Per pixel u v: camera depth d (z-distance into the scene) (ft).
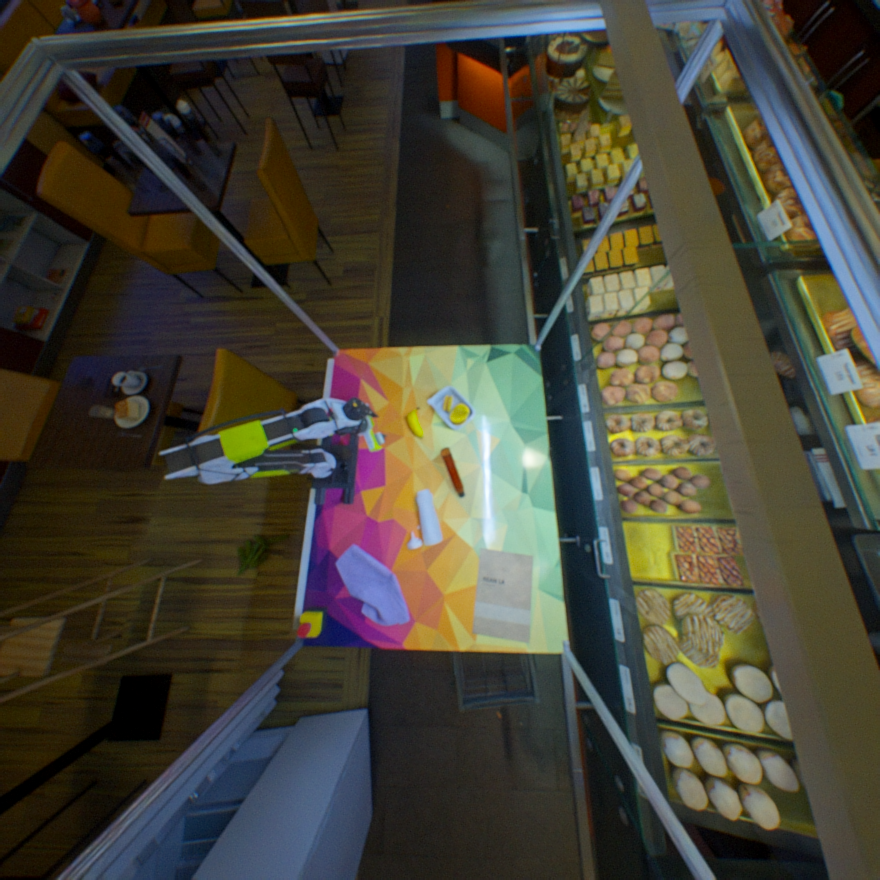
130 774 4.699
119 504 5.972
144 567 5.596
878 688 0.342
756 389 0.452
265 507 5.801
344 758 3.884
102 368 4.048
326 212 8.000
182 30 0.938
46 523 5.939
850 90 4.995
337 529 2.759
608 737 2.684
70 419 3.847
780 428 0.433
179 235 5.951
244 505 5.833
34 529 5.916
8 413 4.140
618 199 1.499
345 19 0.911
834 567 0.379
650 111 0.641
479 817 4.336
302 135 8.973
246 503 5.843
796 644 0.365
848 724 0.334
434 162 8.335
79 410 3.878
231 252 7.765
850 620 0.362
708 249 0.530
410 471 2.879
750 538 0.422
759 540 0.409
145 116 4.543
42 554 5.766
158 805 2.901
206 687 4.984
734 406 0.447
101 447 3.709
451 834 4.299
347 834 3.630
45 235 7.346
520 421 2.966
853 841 0.313
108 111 1.158
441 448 2.929
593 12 0.905
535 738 4.563
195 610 5.335
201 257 6.150
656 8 0.897
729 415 0.453
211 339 7.008
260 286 7.339
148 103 8.772
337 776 3.647
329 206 8.057
